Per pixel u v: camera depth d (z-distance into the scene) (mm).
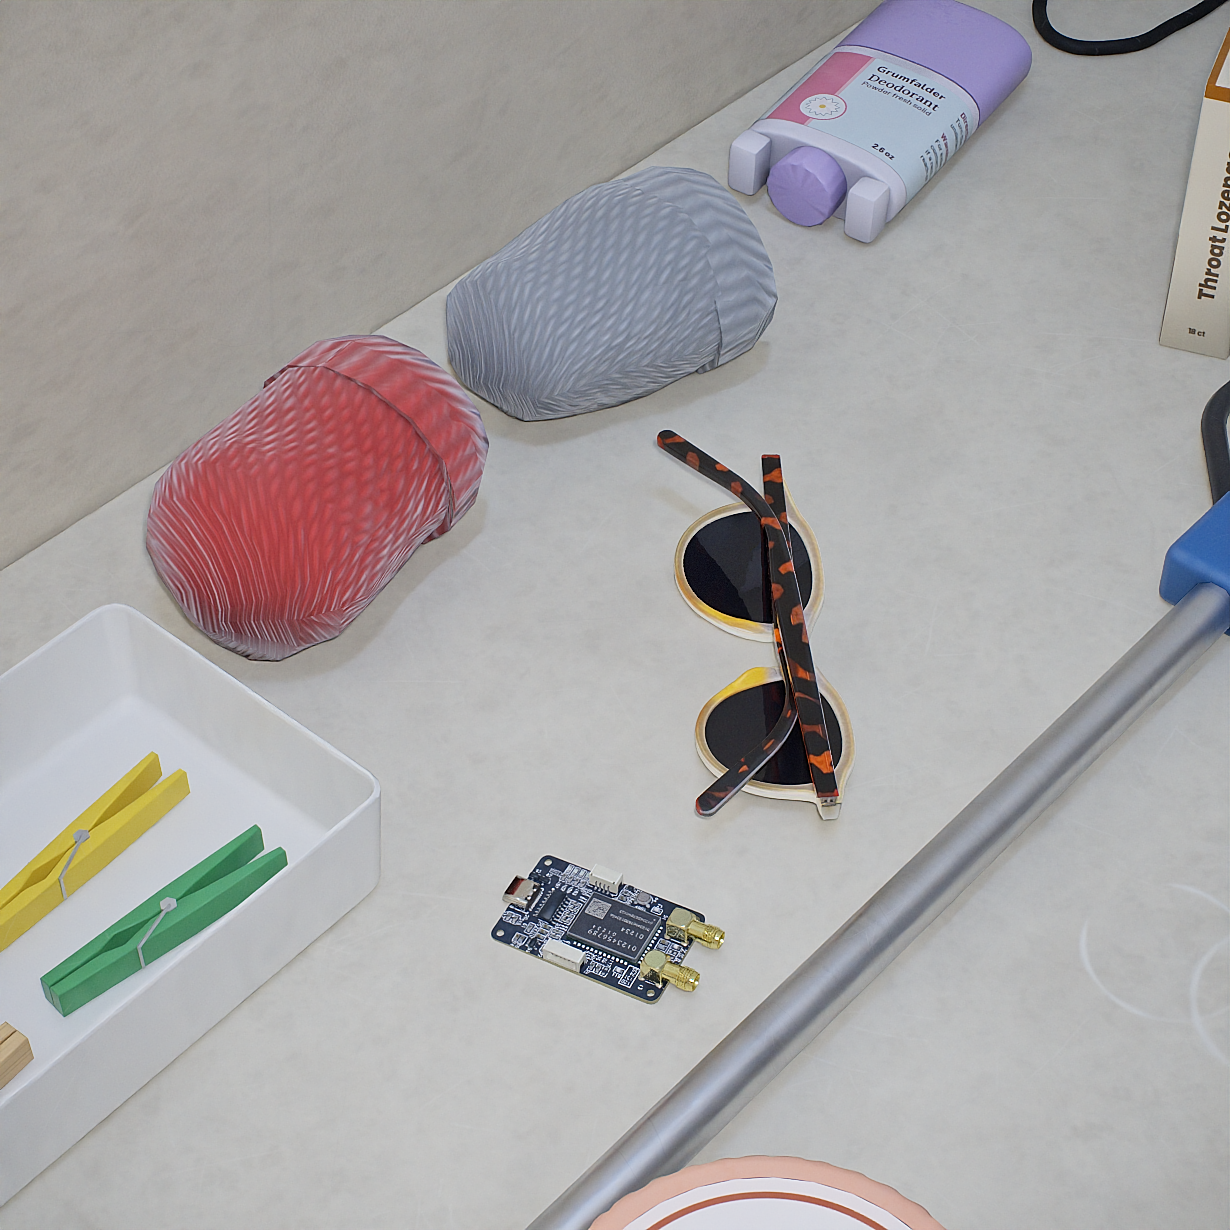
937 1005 649
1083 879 678
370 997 653
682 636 744
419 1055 640
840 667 735
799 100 893
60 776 703
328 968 659
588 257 781
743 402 819
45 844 686
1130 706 701
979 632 744
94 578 763
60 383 749
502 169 859
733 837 690
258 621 708
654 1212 512
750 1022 624
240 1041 643
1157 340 839
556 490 789
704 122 931
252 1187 613
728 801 699
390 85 794
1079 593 755
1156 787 701
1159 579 759
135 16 699
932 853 660
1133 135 923
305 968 659
